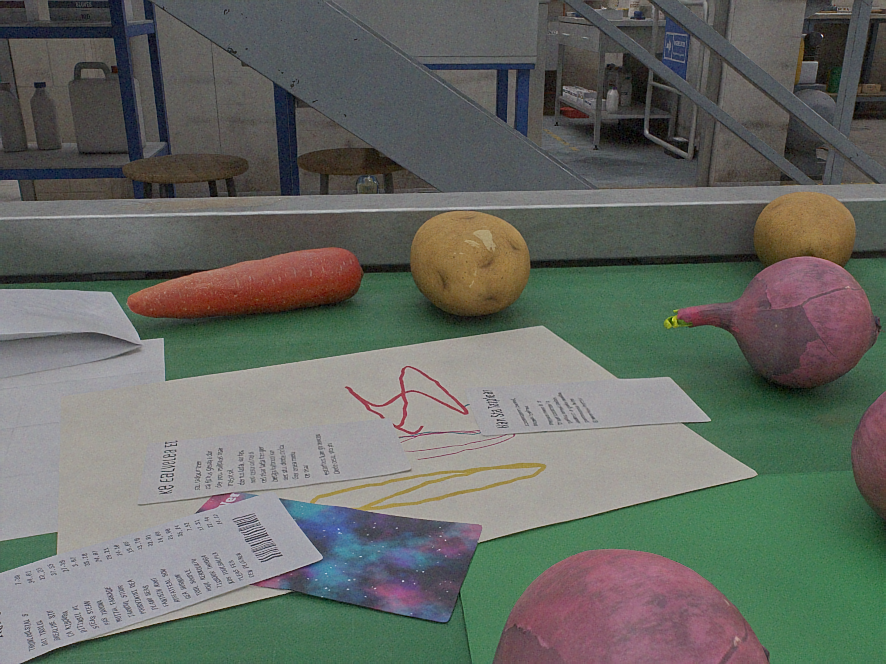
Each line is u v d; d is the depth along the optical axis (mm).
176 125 4479
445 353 525
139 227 653
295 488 381
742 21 4588
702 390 478
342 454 408
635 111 6322
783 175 5176
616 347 537
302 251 593
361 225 671
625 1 7246
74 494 376
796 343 446
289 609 307
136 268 665
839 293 446
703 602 204
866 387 482
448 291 553
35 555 336
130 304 553
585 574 212
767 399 468
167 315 560
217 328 566
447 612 304
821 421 444
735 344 542
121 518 358
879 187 748
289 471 393
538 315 590
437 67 2667
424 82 1771
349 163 2166
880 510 333
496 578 320
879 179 1917
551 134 6878
